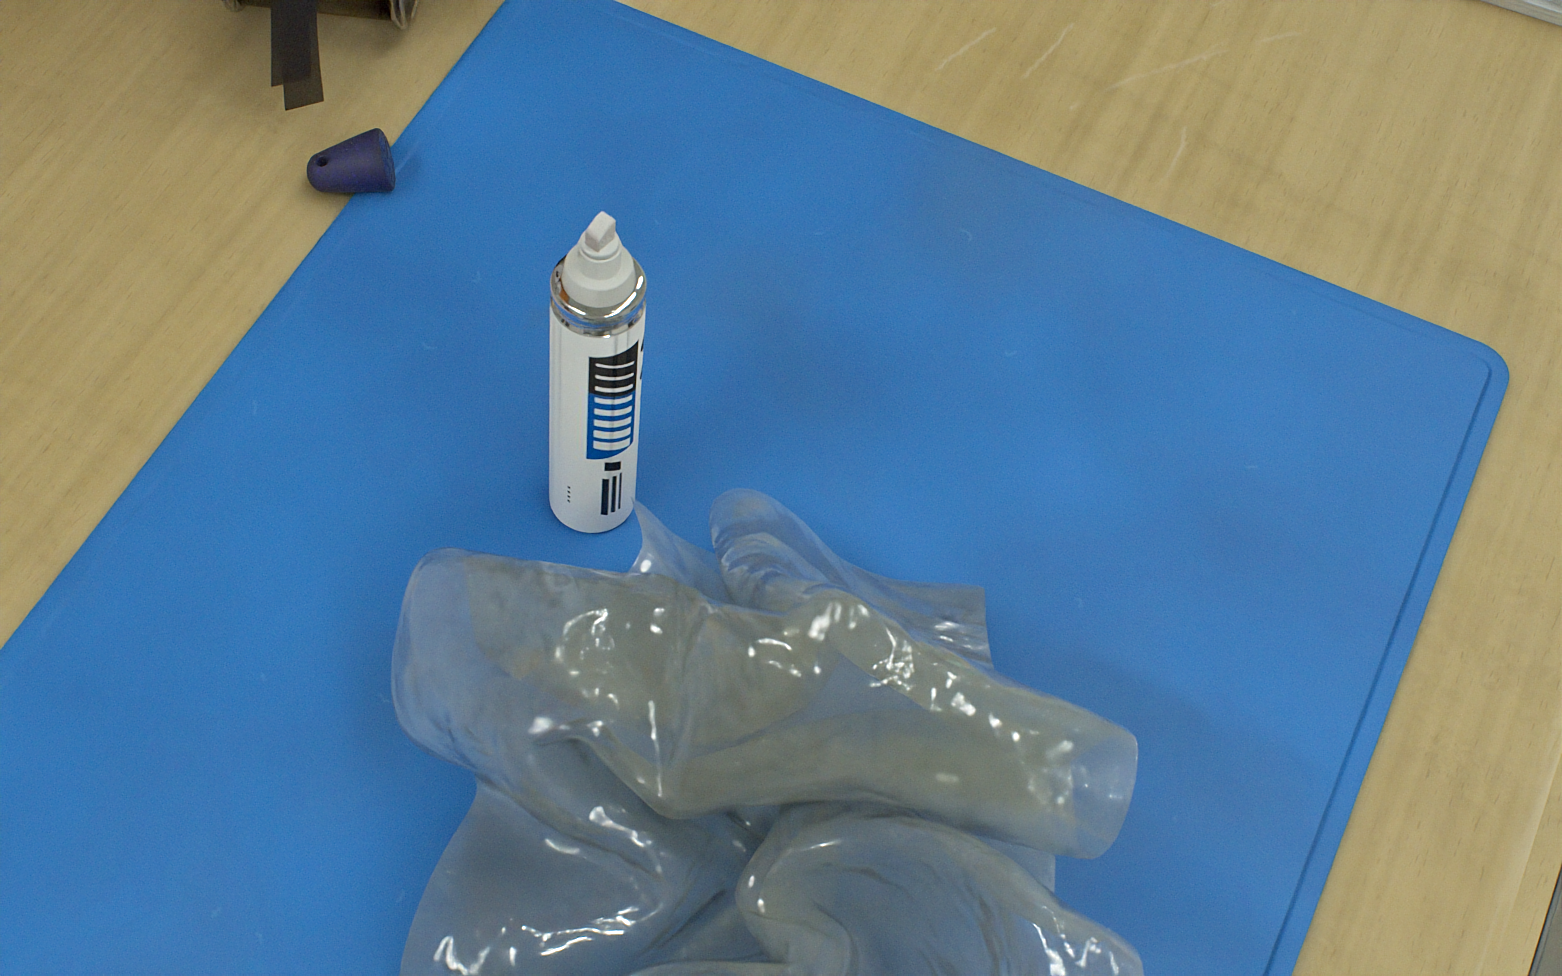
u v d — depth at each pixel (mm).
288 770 583
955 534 637
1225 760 605
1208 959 574
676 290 676
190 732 587
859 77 730
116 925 558
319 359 653
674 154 704
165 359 651
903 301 680
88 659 596
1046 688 613
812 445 650
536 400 651
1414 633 631
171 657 598
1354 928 584
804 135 713
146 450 634
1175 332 681
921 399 661
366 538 622
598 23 732
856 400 659
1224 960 574
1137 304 686
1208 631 626
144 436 637
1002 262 691
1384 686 621
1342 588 637
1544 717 621
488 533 626
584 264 550
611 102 714
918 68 734
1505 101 746
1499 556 649
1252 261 698
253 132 699
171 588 609
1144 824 593
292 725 590
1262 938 578
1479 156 732
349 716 593
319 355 654
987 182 708
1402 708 620
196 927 559
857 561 630
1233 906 582
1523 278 705
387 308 664
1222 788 600
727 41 734
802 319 674
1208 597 632
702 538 630
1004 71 736
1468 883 593
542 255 679
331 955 558
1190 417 665
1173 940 576
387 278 670
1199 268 695
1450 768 611
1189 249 699
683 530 631
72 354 650
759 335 669
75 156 689
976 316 679
